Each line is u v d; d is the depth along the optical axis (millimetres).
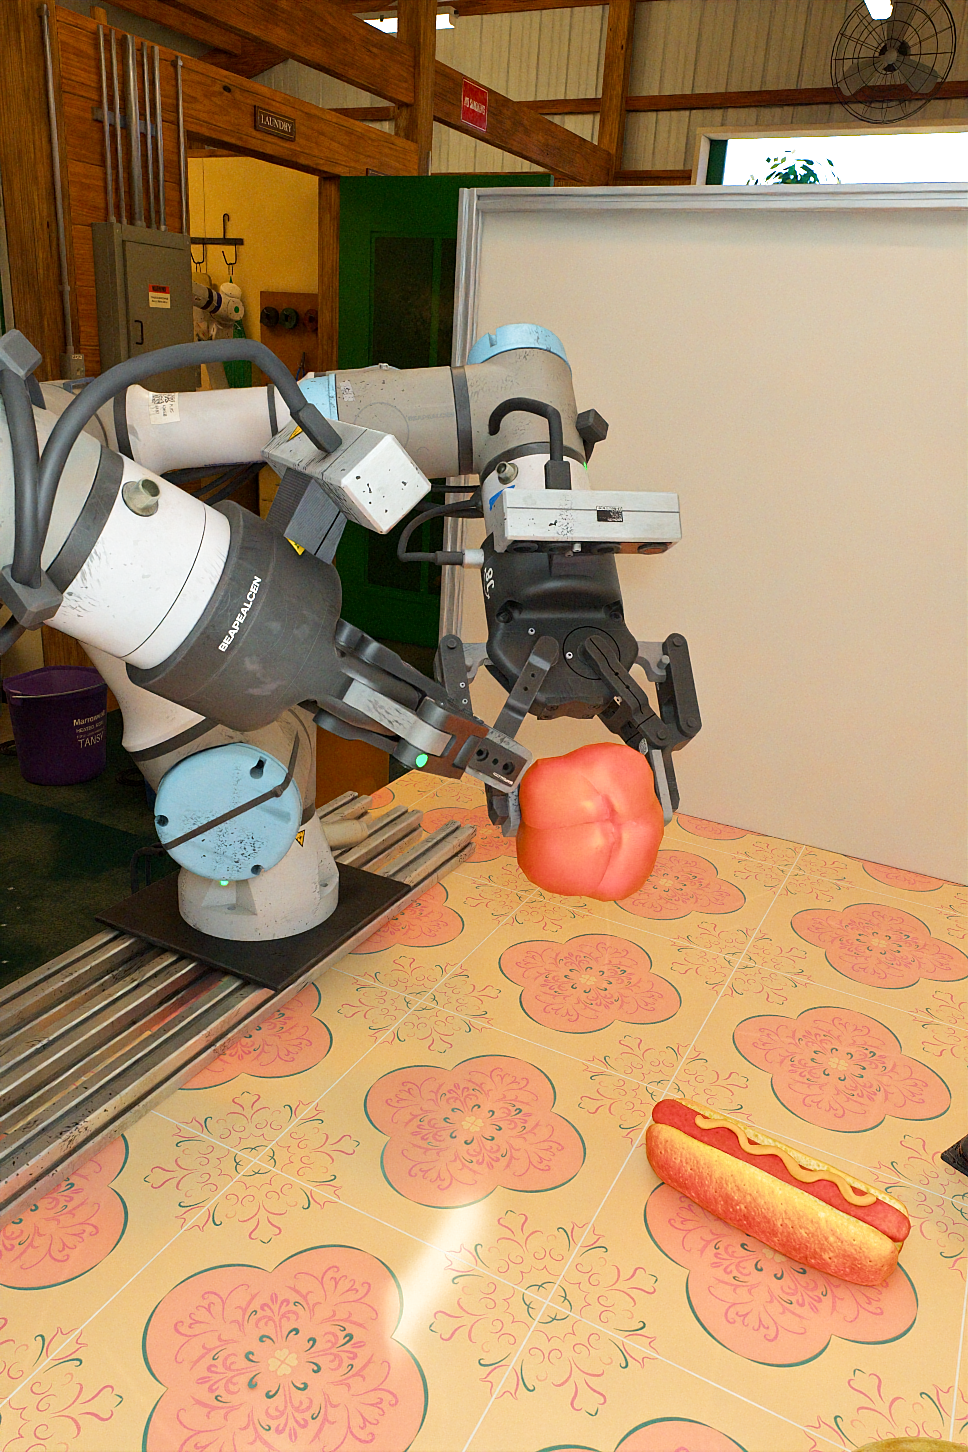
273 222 5568
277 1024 774
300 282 5593
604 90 7154
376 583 5068
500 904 958
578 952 890
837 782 1080
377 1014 792
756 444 1028
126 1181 625
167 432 693
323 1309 551
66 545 329
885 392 963
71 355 3448
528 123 6099
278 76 8366
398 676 416
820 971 885
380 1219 609
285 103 4199
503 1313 555
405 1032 773
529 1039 774
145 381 3676
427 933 904
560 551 521
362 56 4624
